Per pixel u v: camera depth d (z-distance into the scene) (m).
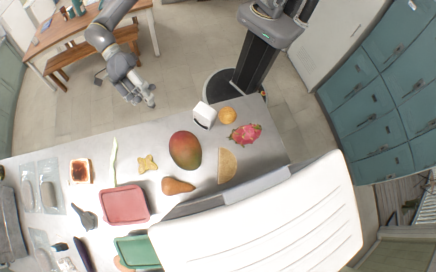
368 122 1.136
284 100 1.837
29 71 1.649
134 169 0.574
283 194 0.261
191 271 0.184
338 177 0.278
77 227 0.404
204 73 1.883
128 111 1.600
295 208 0.249
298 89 1.929
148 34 2.092
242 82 1.411
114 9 0.363
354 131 1.346
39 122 1.354
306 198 0.258
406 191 1.307
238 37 2.202
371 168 1.096
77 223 0.413
